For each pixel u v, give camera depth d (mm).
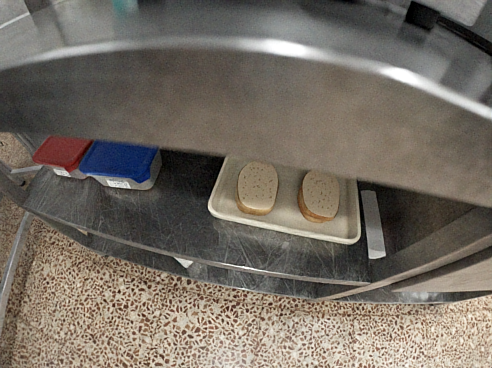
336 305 765
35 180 441
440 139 55
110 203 421
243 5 77
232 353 651
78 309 666
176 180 468
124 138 81
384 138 60
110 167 384
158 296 747
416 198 323
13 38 87
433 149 59
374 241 673
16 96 63
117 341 625
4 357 466
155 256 688
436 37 114
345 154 70
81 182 448
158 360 609
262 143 73
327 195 428
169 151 518
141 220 405
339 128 61
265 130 67
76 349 574
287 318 734
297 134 67
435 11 123
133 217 407
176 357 624
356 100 52
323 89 52
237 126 68
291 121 63
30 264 729
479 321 674
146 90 59
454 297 615
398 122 54
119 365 575
